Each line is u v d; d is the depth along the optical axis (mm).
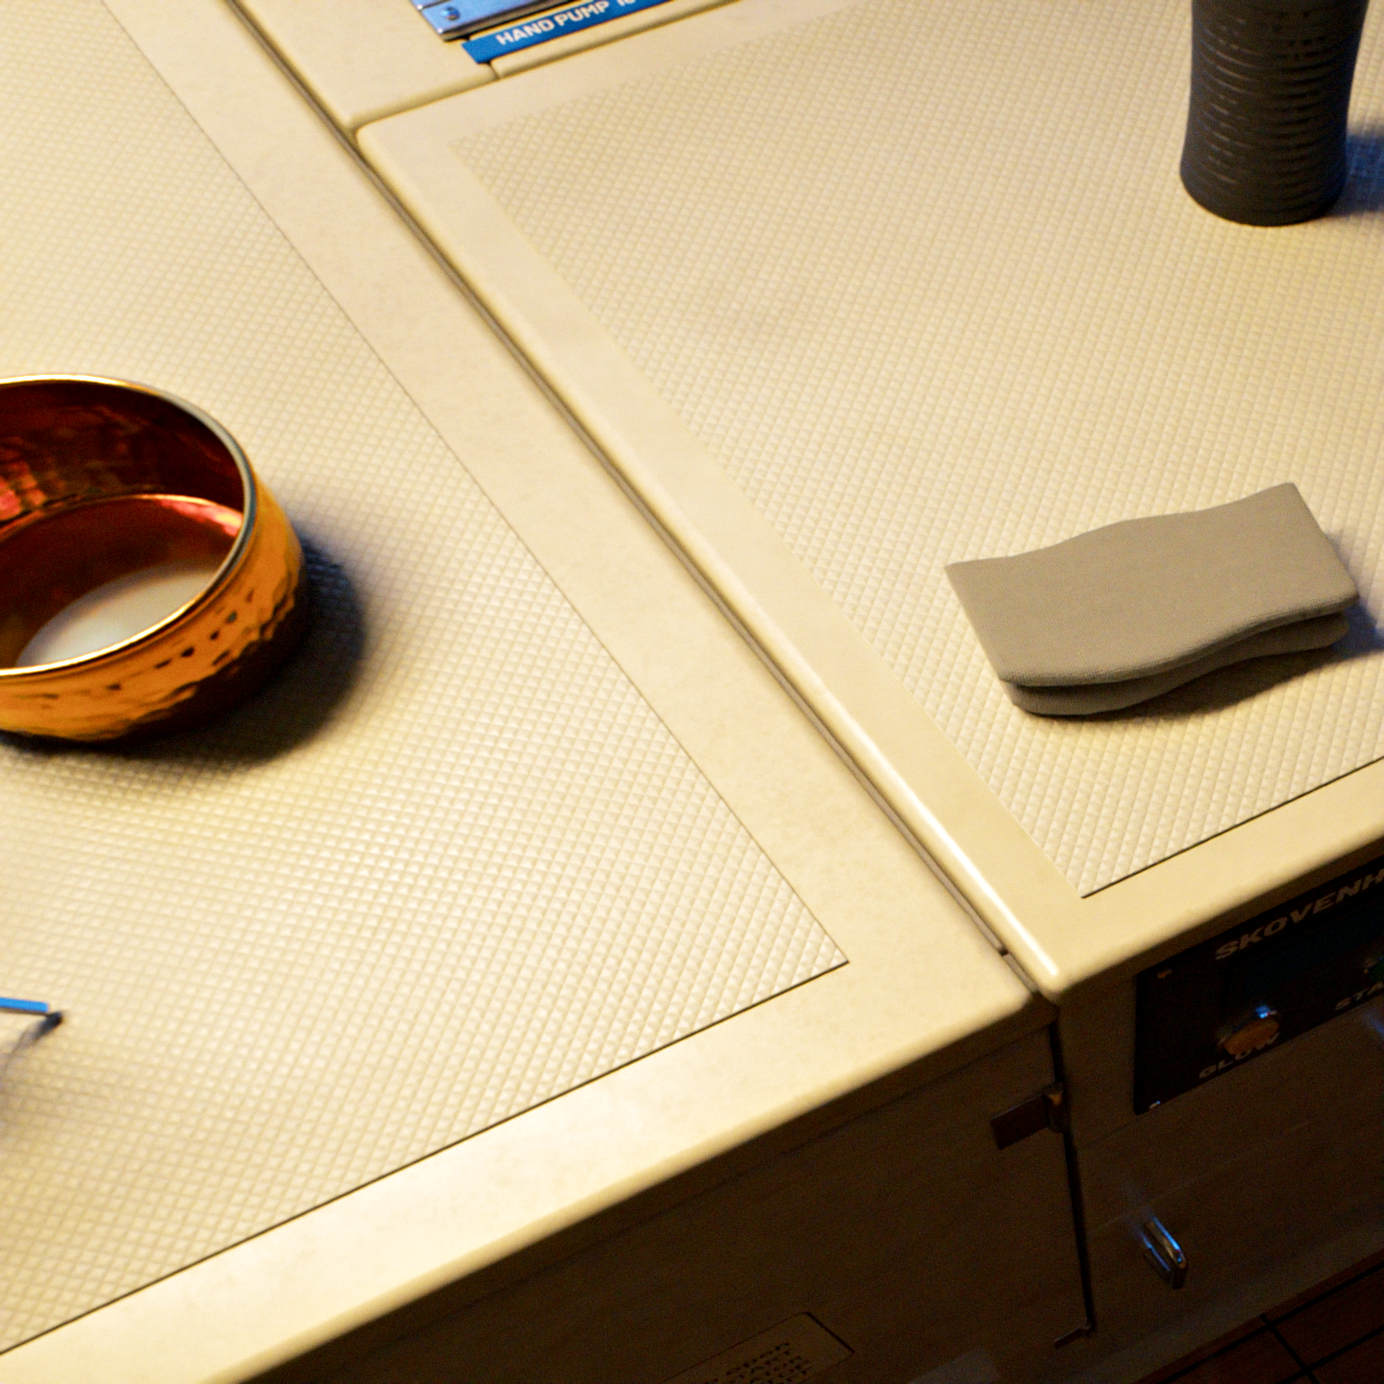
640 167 570
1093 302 555
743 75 588
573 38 594
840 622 508
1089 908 476
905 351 545
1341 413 542
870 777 499
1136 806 487
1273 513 496
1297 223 571
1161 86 593
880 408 536
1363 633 511
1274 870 483
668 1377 678
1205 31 511
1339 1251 1415
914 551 517
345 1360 473
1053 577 485
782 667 510
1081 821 484
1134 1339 1336
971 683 500
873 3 603
